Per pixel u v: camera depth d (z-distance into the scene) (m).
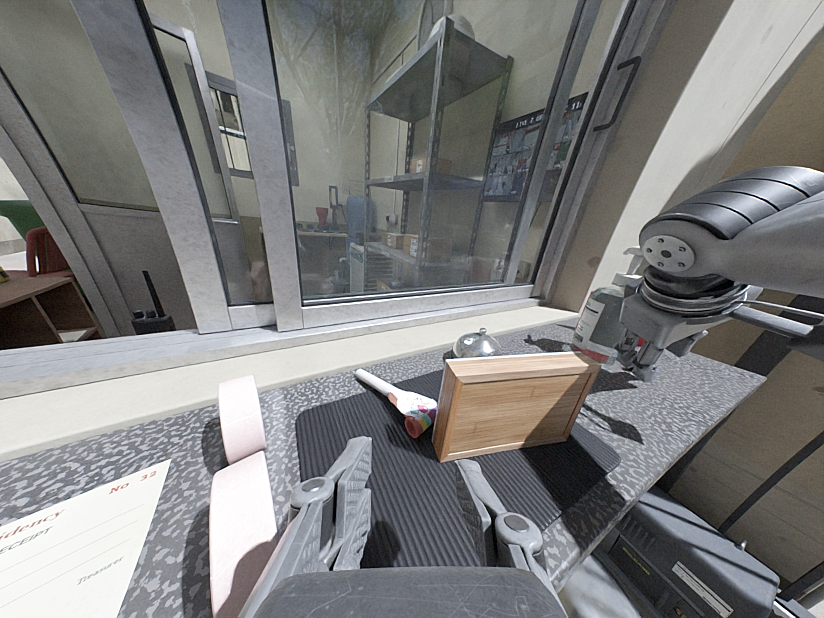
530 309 0.649
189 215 0.300
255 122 0.277
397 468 0.220
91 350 0.306
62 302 1.184
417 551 0.171
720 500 1.001
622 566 0.963
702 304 0.249
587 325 0.429
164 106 0.265
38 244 1.780
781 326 0.238
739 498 0.966
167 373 0.303
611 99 0.535
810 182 0.190
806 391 0.832
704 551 0.832
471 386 0.200
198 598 0.153
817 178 0.189
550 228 0.616
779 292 0.838
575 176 0.575
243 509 0.133
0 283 1.054
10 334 1.021
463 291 0.547
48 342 1.065
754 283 0.194
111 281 1.811
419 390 0.316
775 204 0.191
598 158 0.560
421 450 0.238
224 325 0.360
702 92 0.512
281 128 0.292
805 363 0.825
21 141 1.528
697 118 0.542
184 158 0.282
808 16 0.569
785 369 0.849
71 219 1.678
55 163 1.563
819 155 0.840
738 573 0.804
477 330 0.495
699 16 0.473
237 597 0.124
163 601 0.153
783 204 0.190
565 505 0.209
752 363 0.821
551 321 0.598
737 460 0.950
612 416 0.318
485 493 0.106
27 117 1.486
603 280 0.646
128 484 0.203
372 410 0.278
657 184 0.578
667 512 0.911
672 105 0.494
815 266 0.165
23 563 0.169
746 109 0.621
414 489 0.205
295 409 0.275
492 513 0.098
